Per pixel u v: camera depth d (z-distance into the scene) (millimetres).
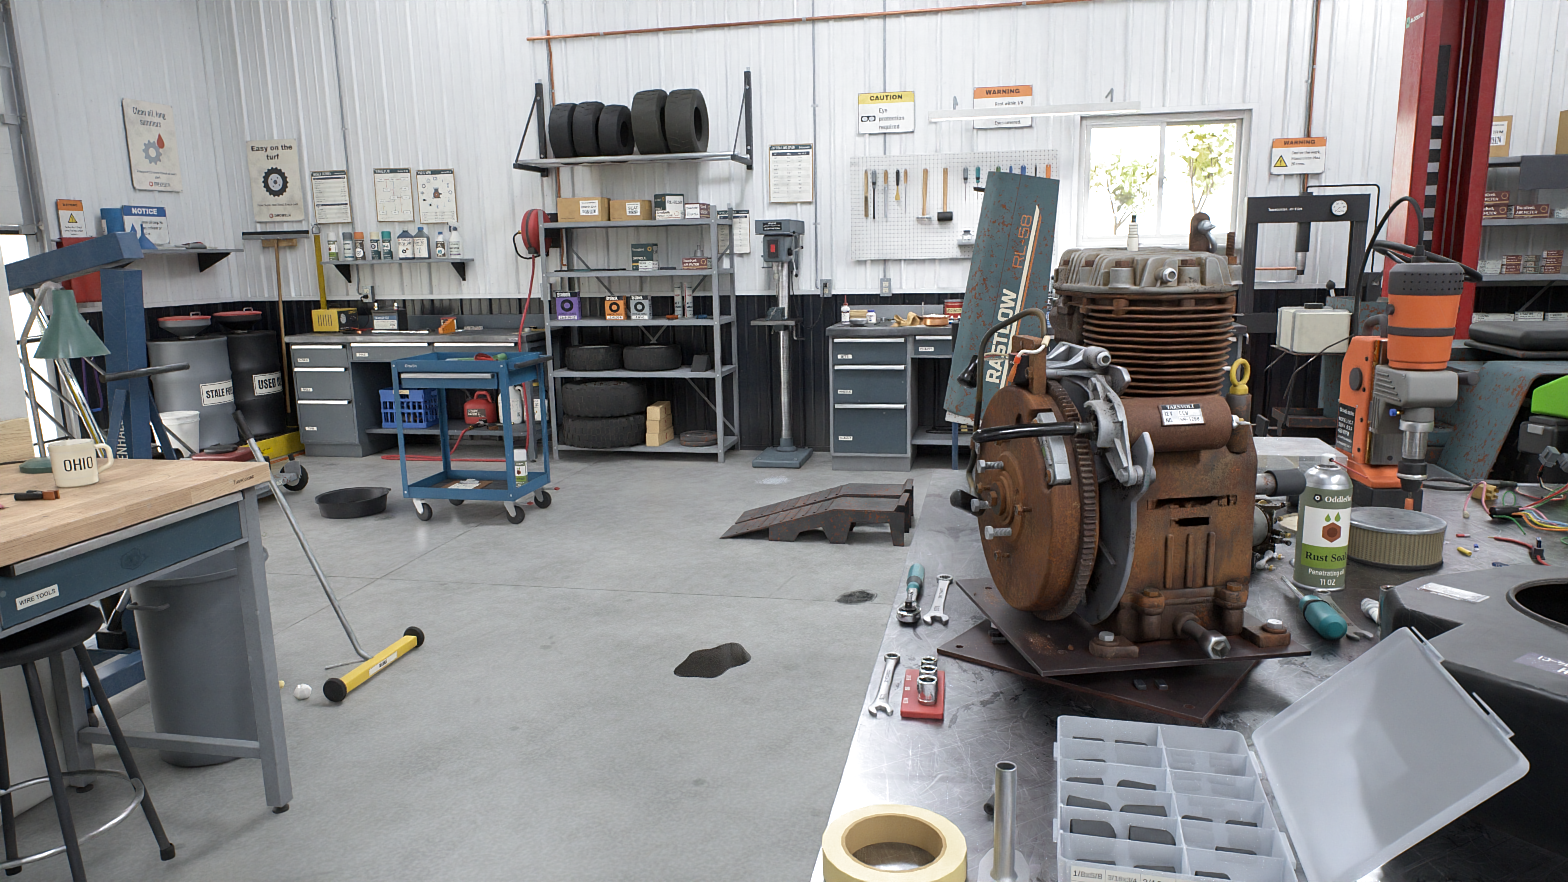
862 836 827
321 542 5059
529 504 5273
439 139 7212
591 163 6734
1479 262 5678
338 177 7396
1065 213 6465
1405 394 1687
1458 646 890
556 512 5551
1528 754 809
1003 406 1188
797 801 2596
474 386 5174
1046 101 6363
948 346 6142
